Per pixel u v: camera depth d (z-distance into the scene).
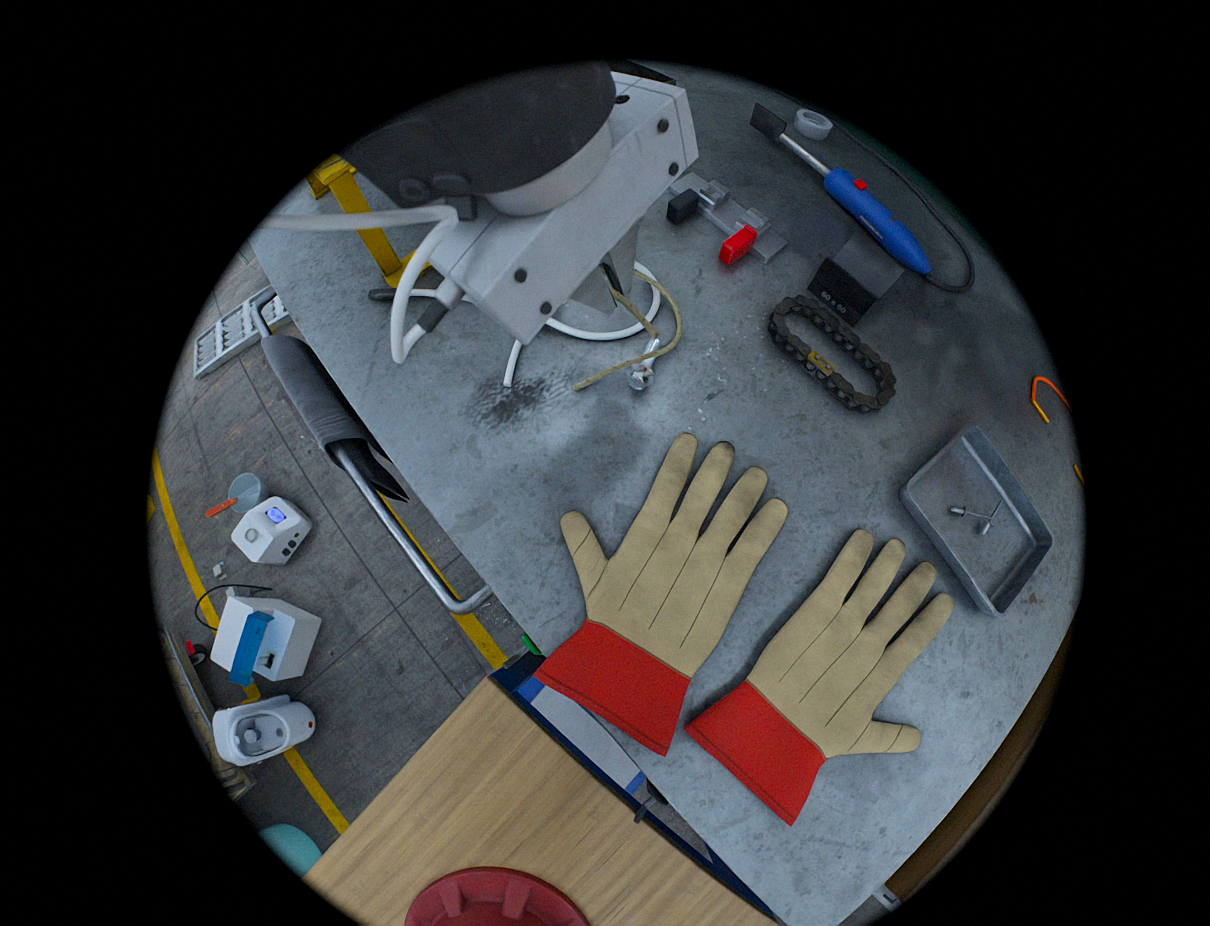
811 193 0.406
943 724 0.307
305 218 0.107
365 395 0.348
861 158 0.425
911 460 0.349
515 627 1.187
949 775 0.299
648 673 0.306
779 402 0.355
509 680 0.450
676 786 0.296
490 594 0.374
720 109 0.432
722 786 0.297
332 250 0.379
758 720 0.300
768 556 0.330
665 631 0.312
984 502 0.342
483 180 0.132
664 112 0.151
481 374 0.354
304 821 1.060
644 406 0.351
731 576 0.312
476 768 0.390
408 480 0.335
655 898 0.369
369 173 0.128
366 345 0.358
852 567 0.316
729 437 0.348
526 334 0.196
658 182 0.181
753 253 0.383
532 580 0.322
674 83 0.390
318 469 1.262
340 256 0.378
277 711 0.990
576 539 0.316
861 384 0.361
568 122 0.118
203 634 1.152
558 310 0.367
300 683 1.139
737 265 0.382
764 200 0.400
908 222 0.405
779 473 0.343
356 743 1.113
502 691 0.405
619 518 0.333
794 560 0.330
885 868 0.284
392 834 0.374
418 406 0.347
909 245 0.364
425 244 0.149
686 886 0.372
